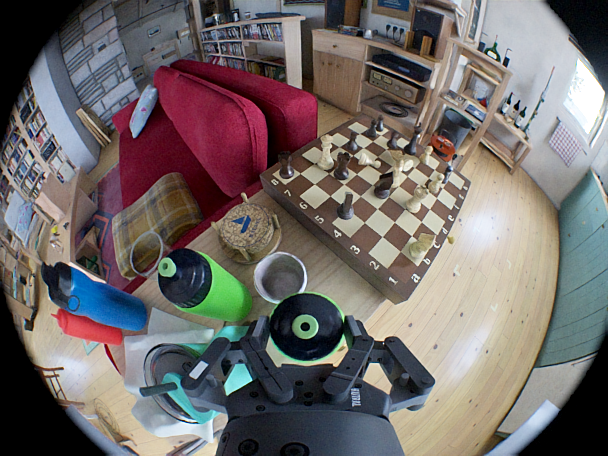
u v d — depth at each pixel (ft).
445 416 1.732
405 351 0.341
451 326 2.763
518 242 3.534
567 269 2.250
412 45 3.207
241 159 1.789
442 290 3.151
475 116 2.872
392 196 1.200
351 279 1.113
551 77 1.835
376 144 1.457
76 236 3.583
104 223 3.878
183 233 2.118
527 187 4.624
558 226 3.685
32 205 2.309
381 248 1.026
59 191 2.317
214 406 0.209
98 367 1.747
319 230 1.134
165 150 3.207
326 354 0.467
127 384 0.521
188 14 5.601
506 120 4.257
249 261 1.130
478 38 3.375
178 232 1.956
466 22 2.161
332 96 5.702
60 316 0.340
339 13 3.658
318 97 6.443
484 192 4.393
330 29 4.250
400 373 0.294
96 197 4.311
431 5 2.426
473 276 3.227
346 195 0.978
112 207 4.175
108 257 3.354
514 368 1.849
